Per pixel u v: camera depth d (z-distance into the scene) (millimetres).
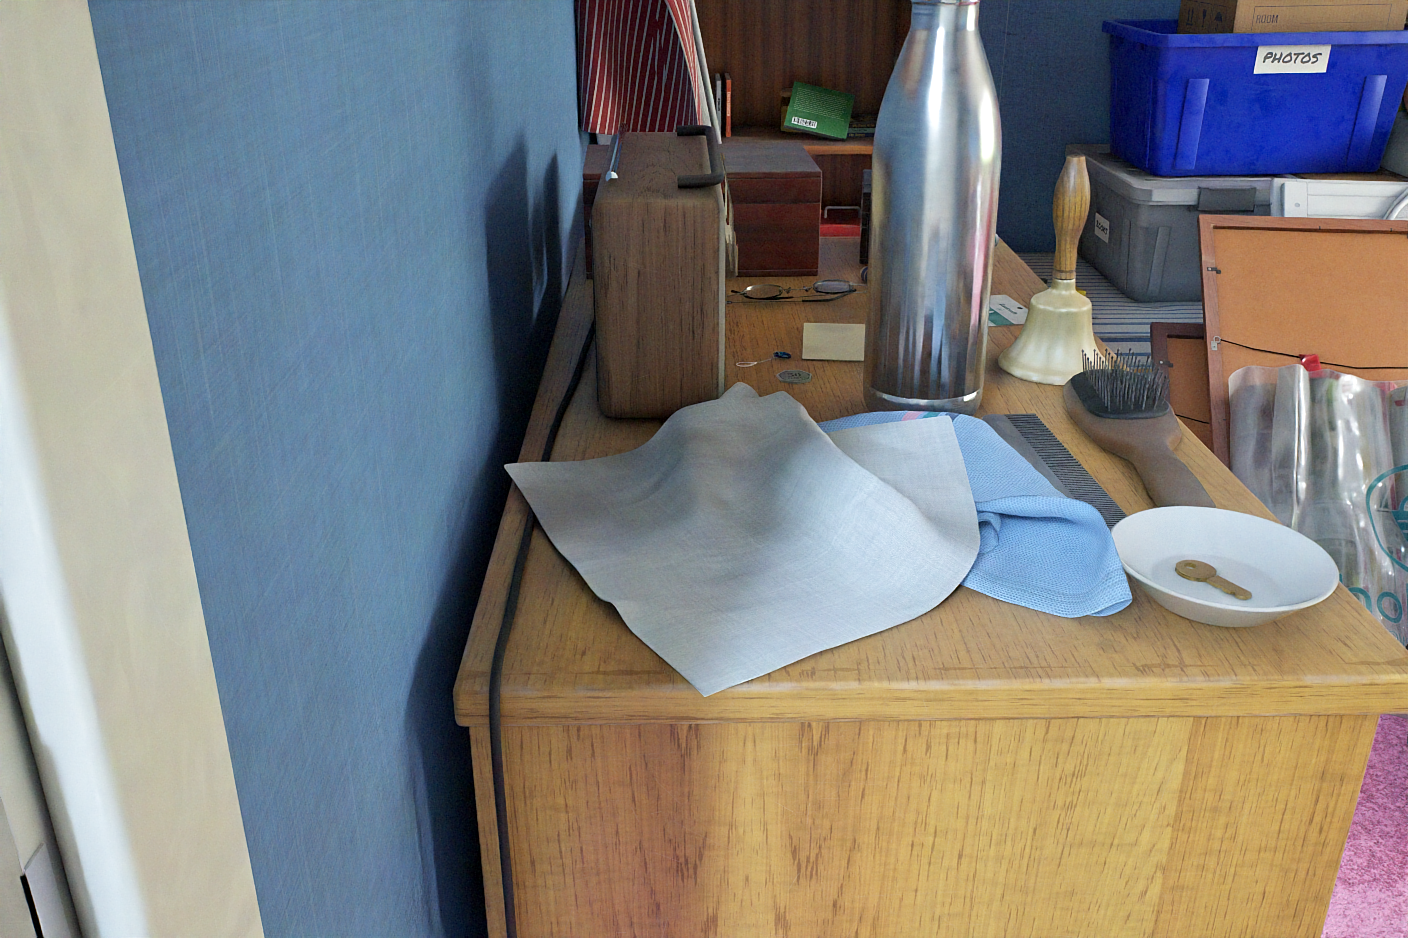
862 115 2949
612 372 820
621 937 634
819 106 2815
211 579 325
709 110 1771
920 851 616
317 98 425
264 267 369
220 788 291
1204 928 642
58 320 217
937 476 733
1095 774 600
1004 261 1234
